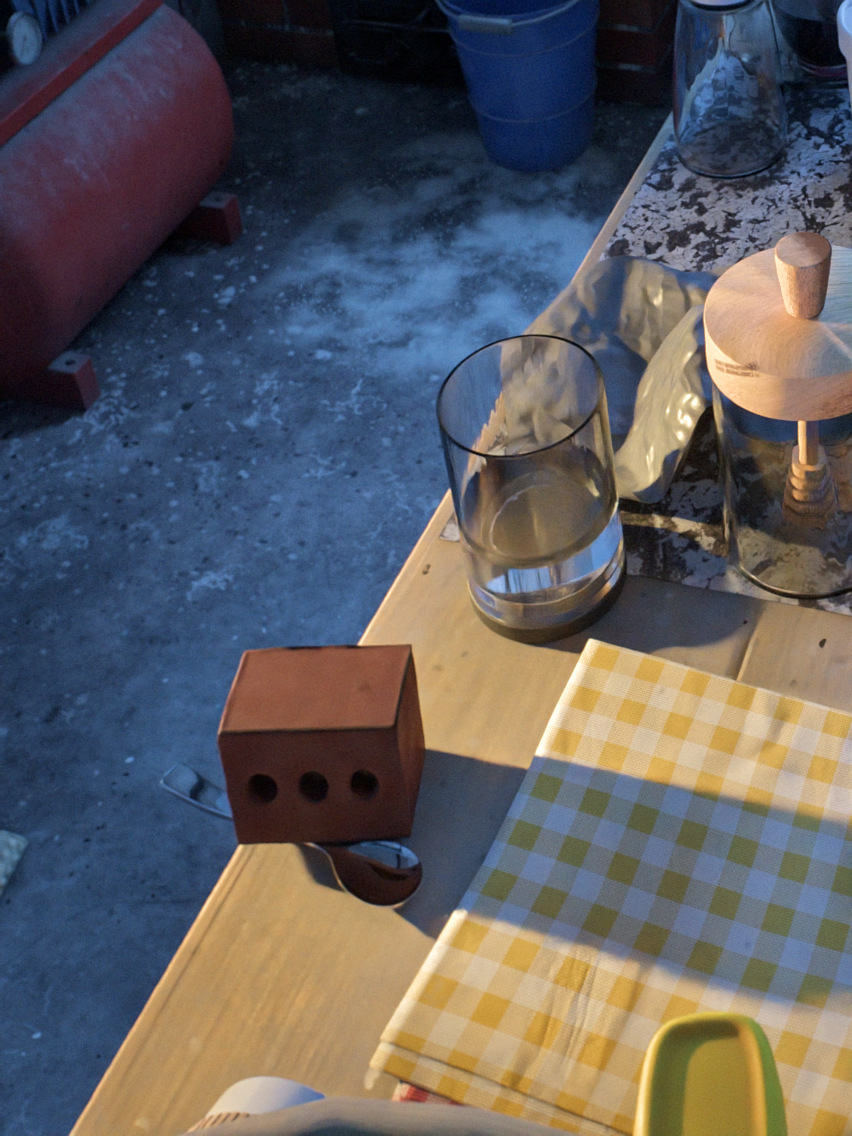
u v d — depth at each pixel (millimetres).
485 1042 634
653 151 1136
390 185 2827
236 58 3181
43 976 1705
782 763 730
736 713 751
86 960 1718
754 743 738
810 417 753
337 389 2415
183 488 2264
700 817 710
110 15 2460
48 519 2225
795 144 1134
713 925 670
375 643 803
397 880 699
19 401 2416
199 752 1918
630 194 1096
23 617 2089
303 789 700
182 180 2531
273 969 671
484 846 713
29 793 1881
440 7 2706
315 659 720
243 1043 647
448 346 2483
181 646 2043
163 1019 656
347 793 699
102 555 2169
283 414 2377
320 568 2138
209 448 2325
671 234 1057
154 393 2421
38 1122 1588
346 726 687
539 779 727
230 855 1810
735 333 768
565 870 691
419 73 3068
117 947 1728
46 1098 1606
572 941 666
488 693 776
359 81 3107
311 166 2884
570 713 755
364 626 2060
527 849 700
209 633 2058
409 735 716
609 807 715
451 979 655
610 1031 636
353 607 2085
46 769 1906
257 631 2059
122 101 2425
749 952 660
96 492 2263
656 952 662
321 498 2239
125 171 2400
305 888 699
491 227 2720
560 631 796
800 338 764
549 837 704
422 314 2546
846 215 1067
